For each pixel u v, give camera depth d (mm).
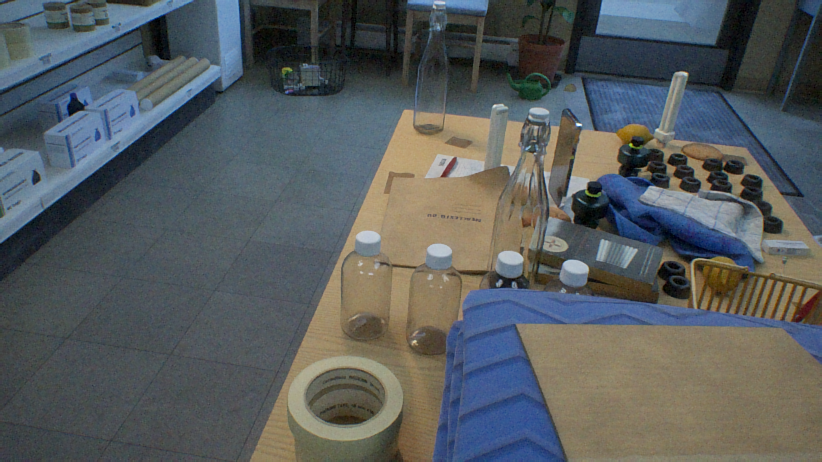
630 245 968
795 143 3468
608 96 3934
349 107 3533
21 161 2044
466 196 1141
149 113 2768
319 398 665
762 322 641
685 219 1031
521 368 541
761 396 524
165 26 3448
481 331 583
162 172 2742
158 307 1975
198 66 3203
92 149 2397
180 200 2547
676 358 560
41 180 2138
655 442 474
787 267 1019
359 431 594
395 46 4233
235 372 1758
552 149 1366
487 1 3848
